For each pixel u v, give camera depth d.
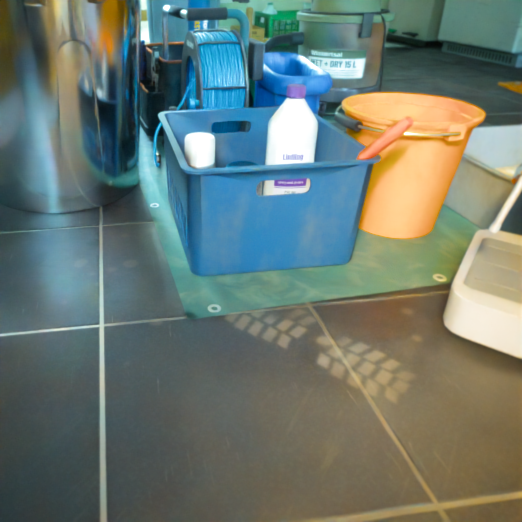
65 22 0.842
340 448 0.503
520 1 2.300
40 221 0.980
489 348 0.633
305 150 0.891
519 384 0.577
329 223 0.771
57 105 0.903
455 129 0.766
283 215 0.753
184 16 1.429
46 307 0.725
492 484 0.466
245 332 0.668
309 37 1.639
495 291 0.629
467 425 0.526
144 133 1.508
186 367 0.610
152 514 0.445
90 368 0.611
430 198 0.850
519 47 2.355
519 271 0.671
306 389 0.575
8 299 0.744
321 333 0.664
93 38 0.878
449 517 0.439
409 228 0.880
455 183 0.969
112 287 0.769
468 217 0.947
